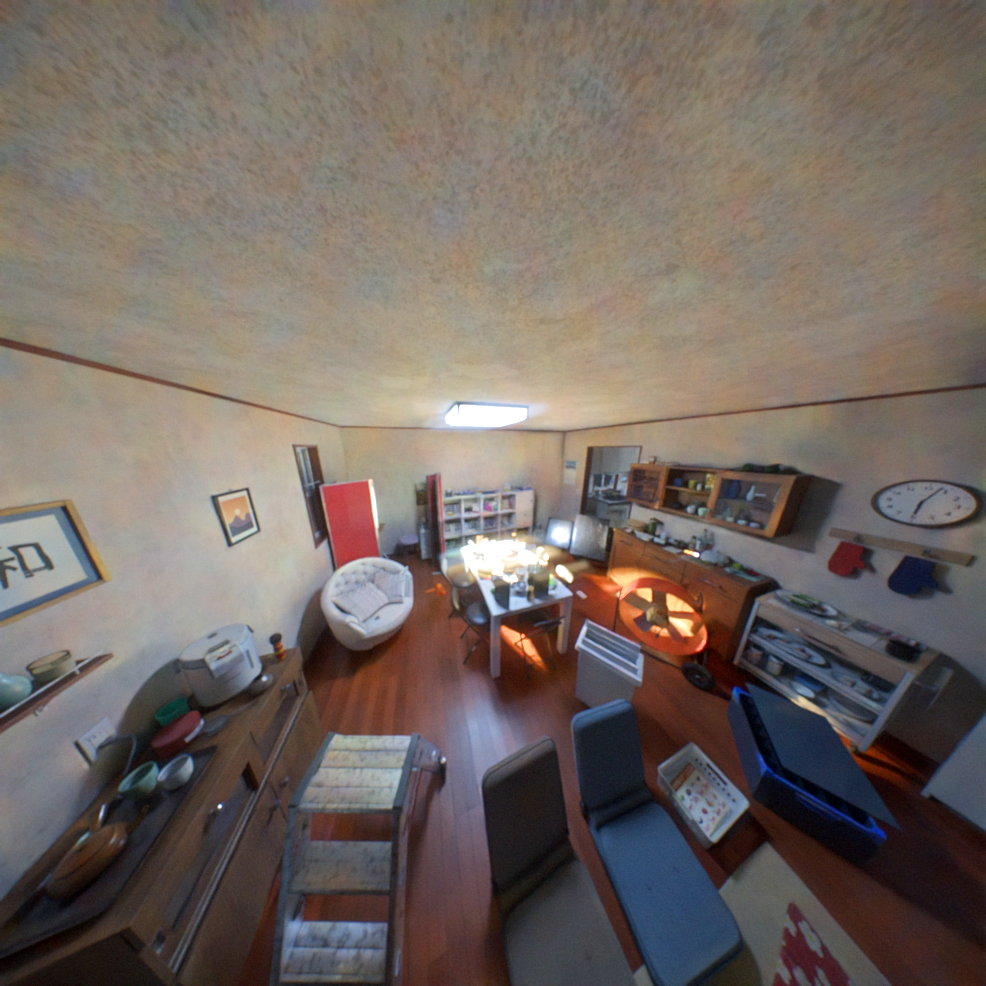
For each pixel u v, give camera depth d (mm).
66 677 638
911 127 219
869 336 641
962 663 1233
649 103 203
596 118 212
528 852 988
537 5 158
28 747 619
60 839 644
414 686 1786
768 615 1658
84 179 258
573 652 2074
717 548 2242
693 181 263
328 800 769
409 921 901
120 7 158
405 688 1772
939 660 1289
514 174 255
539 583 1827
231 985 751
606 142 229
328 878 737
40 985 493
